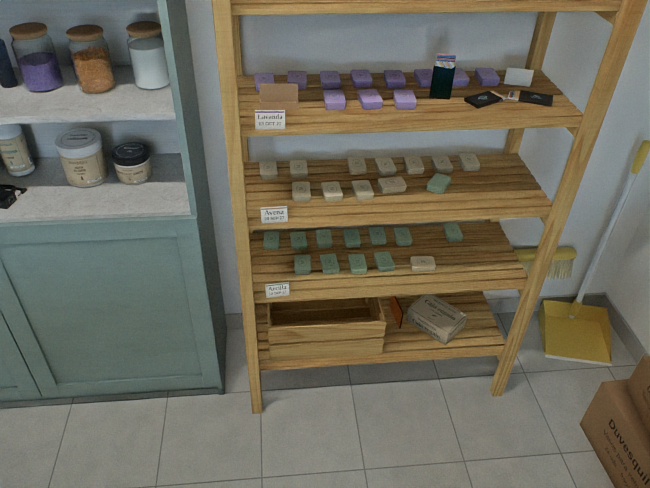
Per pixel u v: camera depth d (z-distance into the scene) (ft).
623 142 6.292
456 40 5.371
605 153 6.363
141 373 6.282
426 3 3.986
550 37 5.441
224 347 7.057
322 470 6.028
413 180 5.585
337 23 5.162
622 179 6.621
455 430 6.427
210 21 5.044
